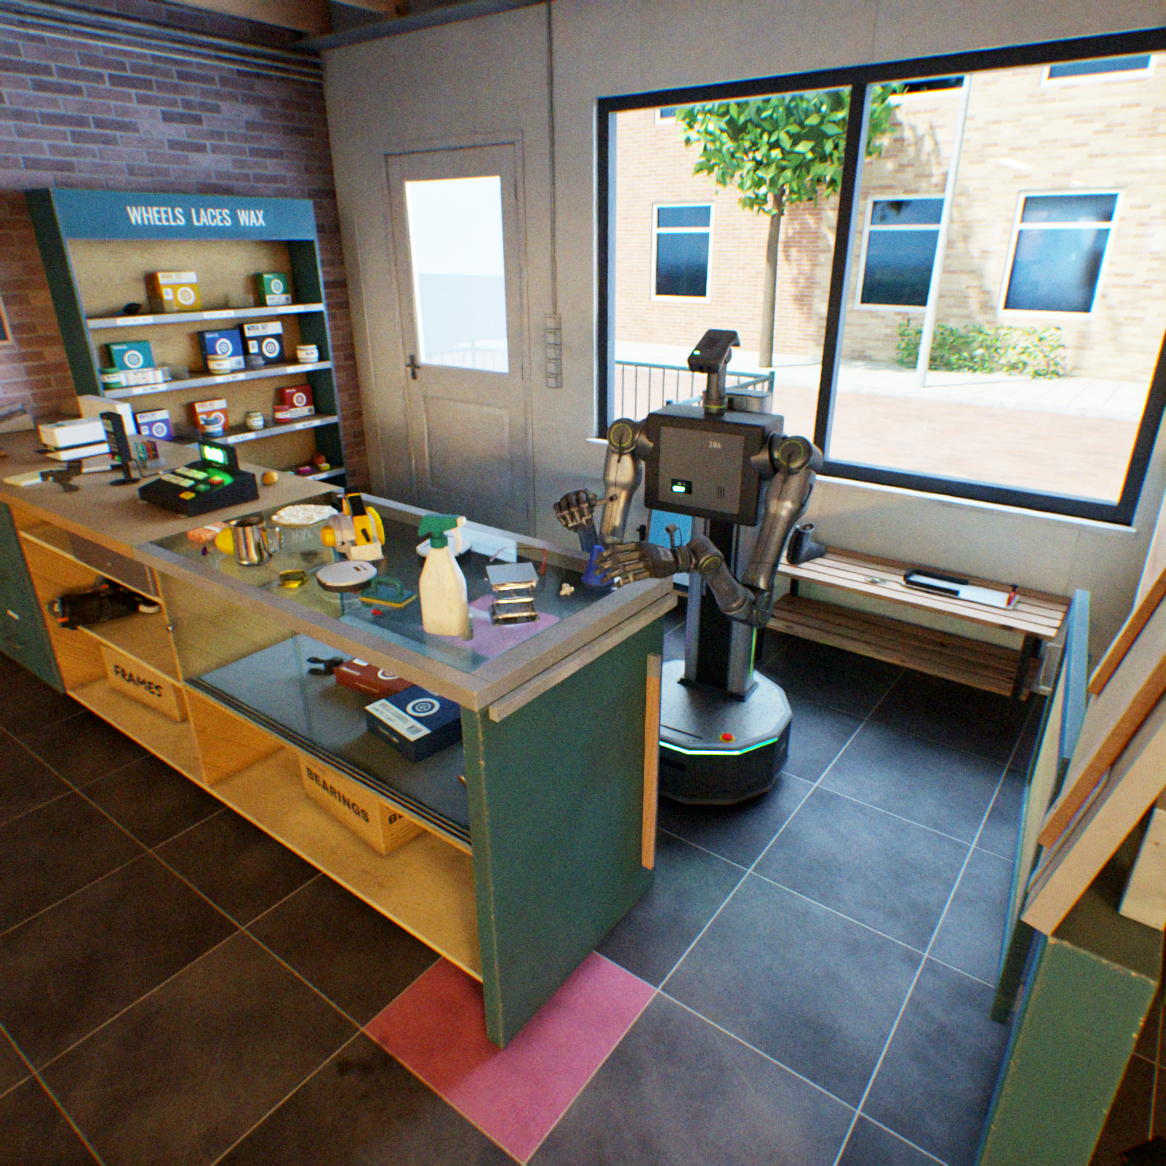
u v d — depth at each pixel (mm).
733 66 3144
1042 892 908
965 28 2664
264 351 4486
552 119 3697
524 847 1680
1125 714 879
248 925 2141
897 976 1988
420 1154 1603
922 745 2898
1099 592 2978
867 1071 1762
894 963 2024
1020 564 3111
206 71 3985
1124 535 2826
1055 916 909
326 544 2058
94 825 2510
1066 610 2921
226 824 2513
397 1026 1865
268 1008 1909
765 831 2477
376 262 4696
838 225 3142
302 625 1716
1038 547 3052
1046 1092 997
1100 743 923
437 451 4924
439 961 2032
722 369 2213
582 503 1950
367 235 4667
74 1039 1837
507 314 4236
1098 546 2930
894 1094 1714
